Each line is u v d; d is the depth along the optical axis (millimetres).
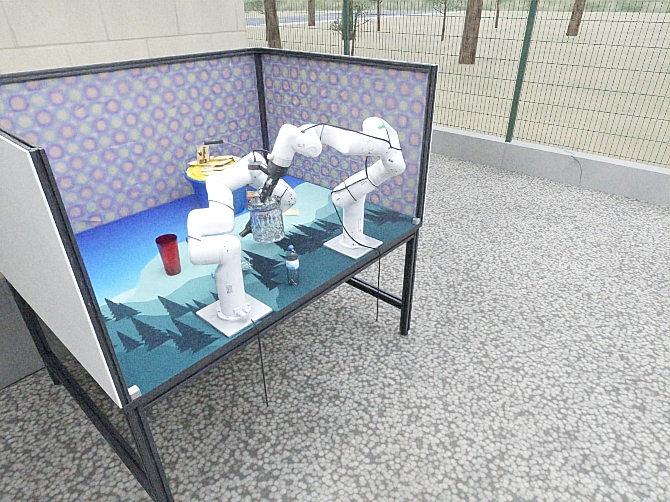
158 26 2358
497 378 2405
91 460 1996
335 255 2047
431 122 2081
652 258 3471
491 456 2002
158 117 2363
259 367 2486
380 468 1954
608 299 3014
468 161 5479
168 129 2427
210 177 1628
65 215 1009
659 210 4227
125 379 1397
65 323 1363
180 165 2553
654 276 3253
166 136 2432
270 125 2870
